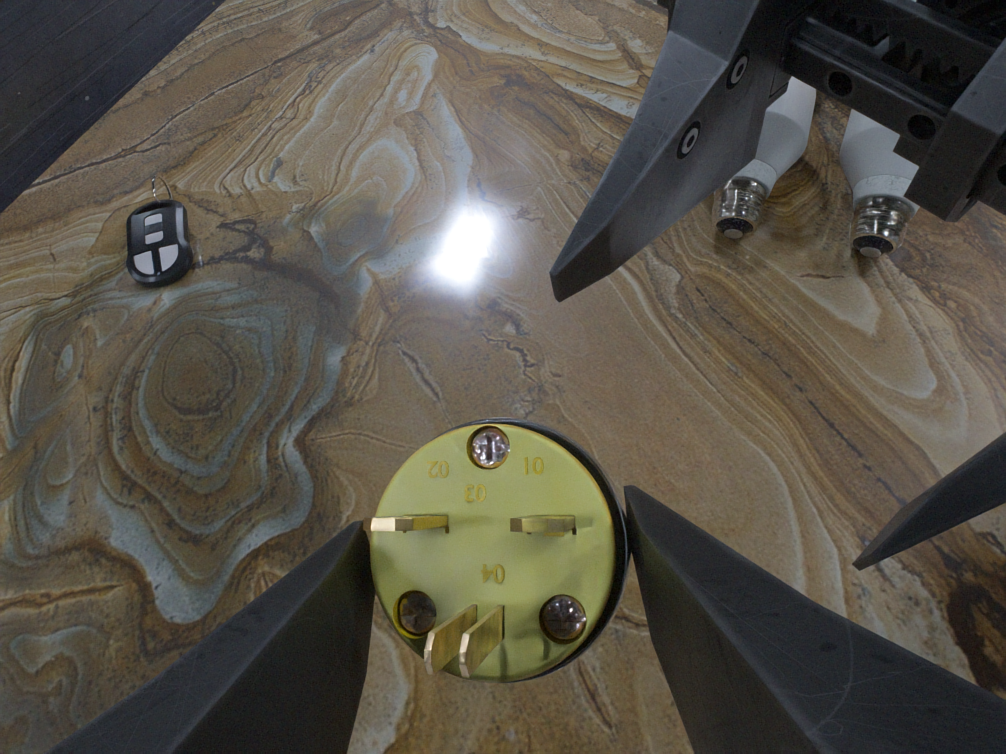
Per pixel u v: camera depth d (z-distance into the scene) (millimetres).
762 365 312
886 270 339
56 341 346
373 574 94
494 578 90
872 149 331
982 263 338
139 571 275
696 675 70
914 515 97
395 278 356
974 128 118
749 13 126
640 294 340
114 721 59
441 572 92
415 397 314
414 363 325
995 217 355
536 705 238
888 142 325
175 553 278
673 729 231
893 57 143
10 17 429
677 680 78
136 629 261
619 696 238
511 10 498
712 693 65
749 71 141
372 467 295
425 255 364
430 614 94
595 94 435
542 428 101
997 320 318
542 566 90
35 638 262
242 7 526
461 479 94
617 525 96
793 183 378
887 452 284
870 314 324
